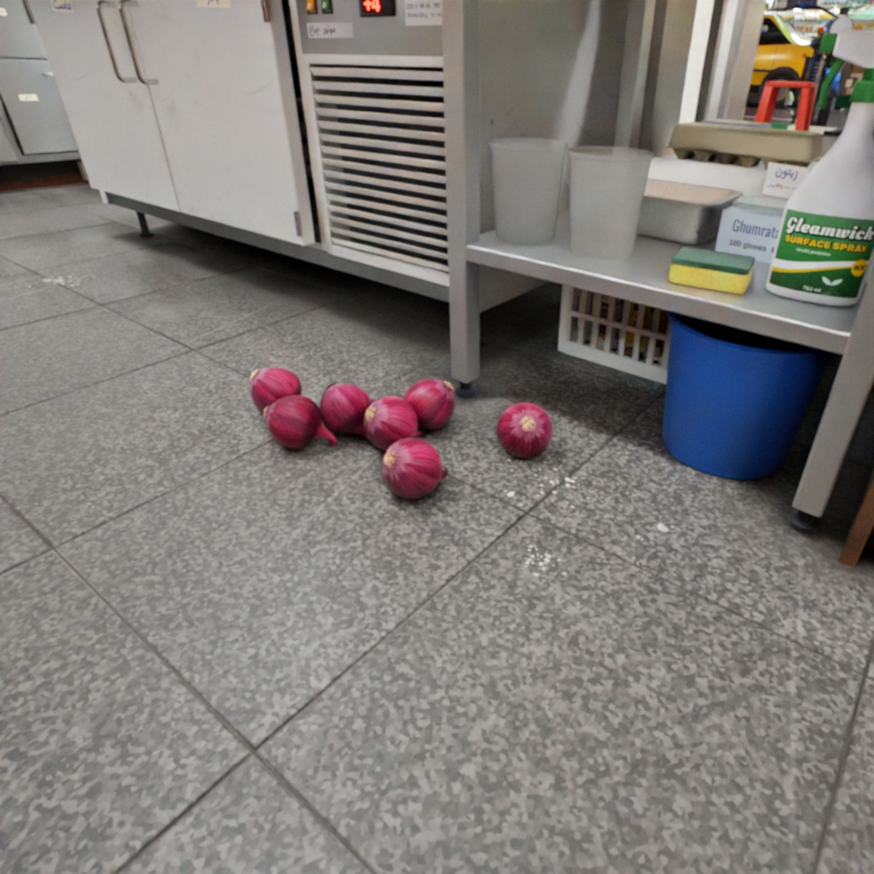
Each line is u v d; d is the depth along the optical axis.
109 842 0.443
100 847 0.440
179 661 0.576
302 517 0.761
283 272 1.612
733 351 0.737
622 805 0.473
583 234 0.964
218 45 1.170
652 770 0.497
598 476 0.851
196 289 1.485
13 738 0.508
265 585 0.662
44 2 1.492
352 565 0.692
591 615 0.637
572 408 1.013
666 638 0.613
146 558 0.693
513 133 1.006
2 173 2.432
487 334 1.278
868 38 0.590
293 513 0.767
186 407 0.990
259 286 1.512
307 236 1.270
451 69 0.782
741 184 1.027
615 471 0.863
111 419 0.953
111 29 1.367
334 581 0.670
